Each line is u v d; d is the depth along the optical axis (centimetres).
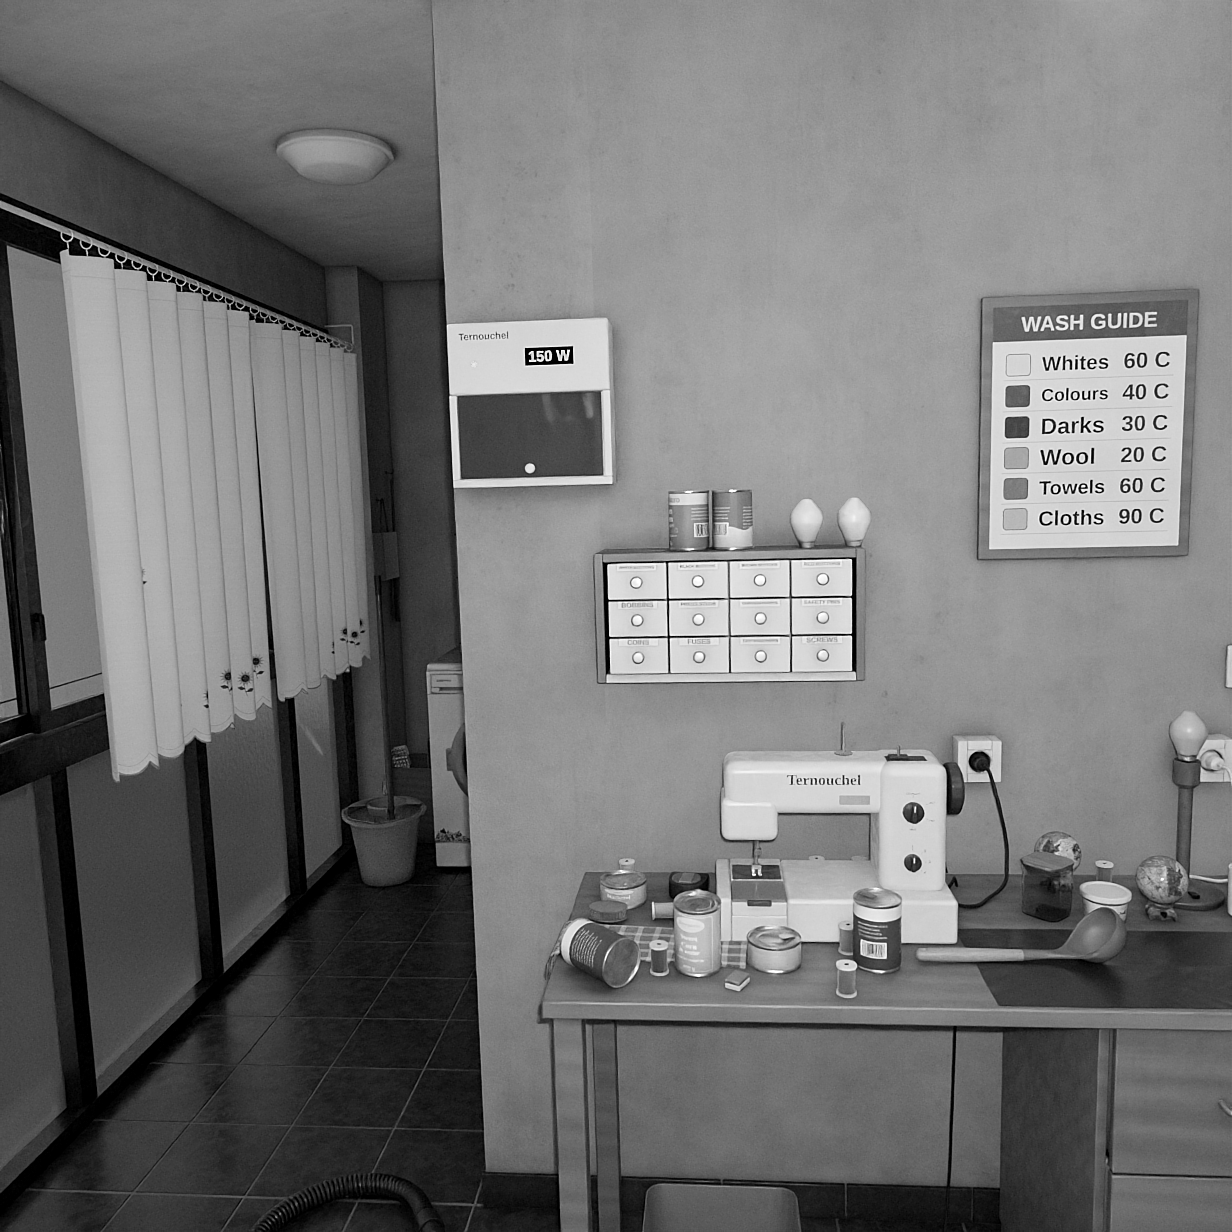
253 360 330.0
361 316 421.0
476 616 203.2
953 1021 146.2
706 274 191.3
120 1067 267.7
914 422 191.5
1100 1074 148.9
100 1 193.2
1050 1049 170.2
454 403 189.7
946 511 193.1
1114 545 190.0
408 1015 299.8
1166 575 191.2
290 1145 240.6
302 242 376.5
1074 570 192.4
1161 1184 148.3
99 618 242.9
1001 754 197.9
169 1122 251.1
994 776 193.7
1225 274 183.8
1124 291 185.6
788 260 189.8
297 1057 278.7
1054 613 193.7
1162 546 189.3
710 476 195.9
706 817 204.4
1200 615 191.5
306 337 363.5
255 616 323.0
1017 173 184.6
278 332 336.7
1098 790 197.2
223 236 330.9
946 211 186.4
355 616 405.5
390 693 451.0
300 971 329.7
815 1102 209.9
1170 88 180.8
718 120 187.8
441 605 464.9
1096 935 162.5
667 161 189.4
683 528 186.0
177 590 277.6
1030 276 186.6
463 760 406.4
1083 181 183.9
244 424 315.4
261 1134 245.1
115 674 249.7
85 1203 222.4
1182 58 180.0
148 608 263.7
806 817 202.7
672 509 187.1
